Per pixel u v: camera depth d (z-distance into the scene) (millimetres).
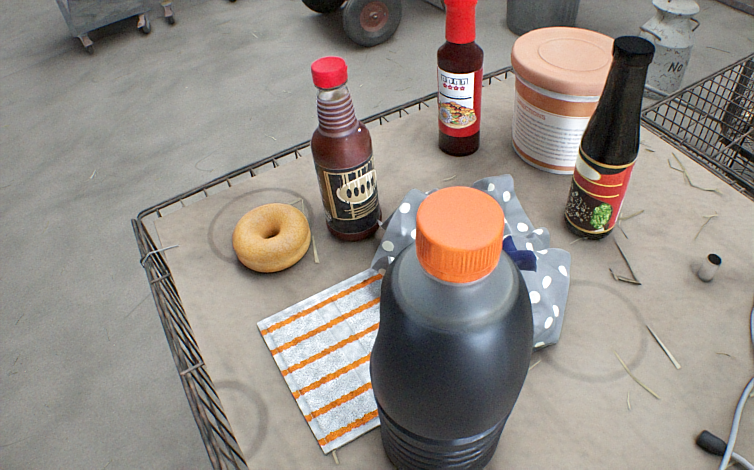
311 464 453
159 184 2003
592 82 568
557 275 522
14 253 1808
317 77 479
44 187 2072
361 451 458
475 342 258
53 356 1482
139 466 1239
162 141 2209
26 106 2602
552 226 625
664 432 442
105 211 1923
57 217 1927
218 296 590
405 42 2640
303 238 598
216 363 530
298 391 499
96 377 1425
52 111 2523
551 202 653
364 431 467
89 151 2220
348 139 527
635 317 529
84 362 1462
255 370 522
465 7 568
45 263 1758
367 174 563
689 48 1979
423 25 2770
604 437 446
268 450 464
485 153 727
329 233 644
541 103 619
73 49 3063
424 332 261
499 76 2349
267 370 521
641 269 570
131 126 2324
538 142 664
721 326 510
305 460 455
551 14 2452
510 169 700
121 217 1890
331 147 527
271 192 704
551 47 634
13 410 1360
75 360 1468
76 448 1277
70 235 1848
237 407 495
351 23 2462
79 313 1591
